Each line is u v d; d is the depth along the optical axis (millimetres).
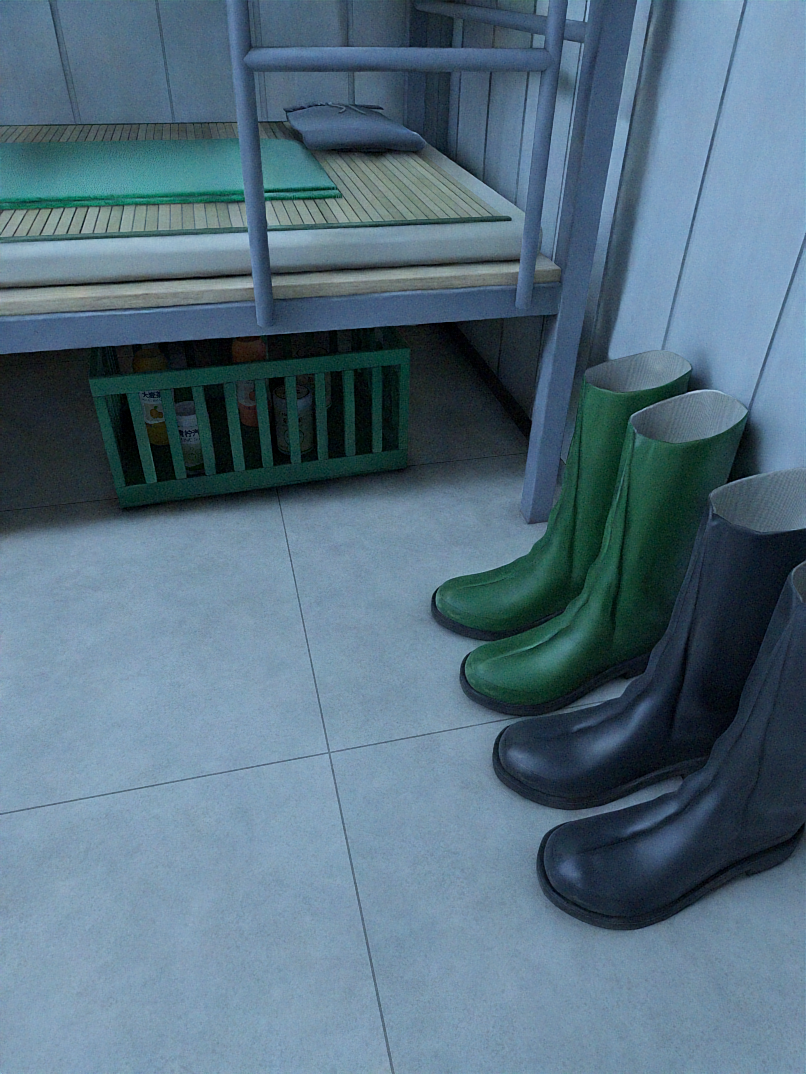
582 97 906
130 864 773
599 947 718
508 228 1001
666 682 781
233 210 1009
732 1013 675
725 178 834
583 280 1024
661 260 972
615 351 1115
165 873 766
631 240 1035
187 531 1226
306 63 781
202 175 1121
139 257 909
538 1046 651
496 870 777
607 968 703
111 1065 632
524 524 1263
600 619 916
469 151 1604
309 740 901
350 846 794
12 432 1468
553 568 1016
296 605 1091
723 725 822
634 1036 658
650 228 987
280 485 1324
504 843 801
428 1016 667
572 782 820
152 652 1010
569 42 1131
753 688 651
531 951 713
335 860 781
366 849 792
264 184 1081
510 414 1562
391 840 801
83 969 692
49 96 1514
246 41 758
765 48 752
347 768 871
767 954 716
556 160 1221
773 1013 676
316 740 902
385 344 1347
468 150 1609
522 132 1339
